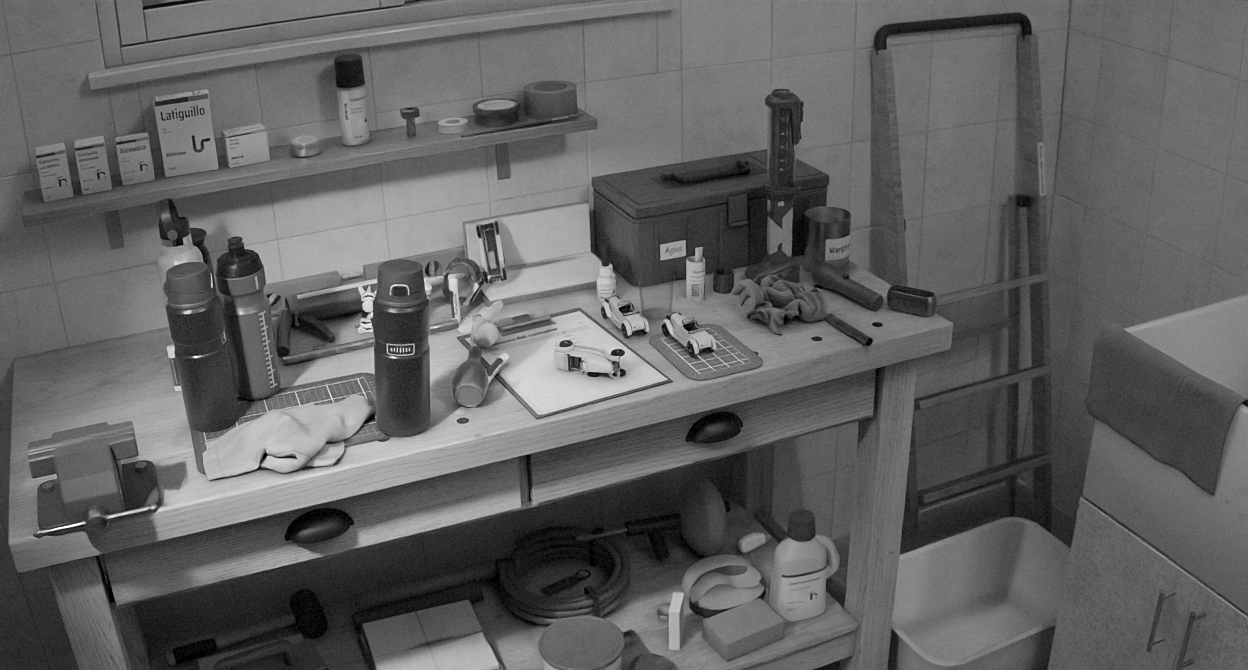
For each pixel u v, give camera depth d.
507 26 2.163
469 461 1.779
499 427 1.792
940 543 2.656
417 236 2.285
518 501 1.909
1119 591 2.094
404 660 2.233
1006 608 2.745
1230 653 1.859
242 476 1.682
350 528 1.805
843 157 2.609
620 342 2.028
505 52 2.217
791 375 1.962
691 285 2.163
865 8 2.490
